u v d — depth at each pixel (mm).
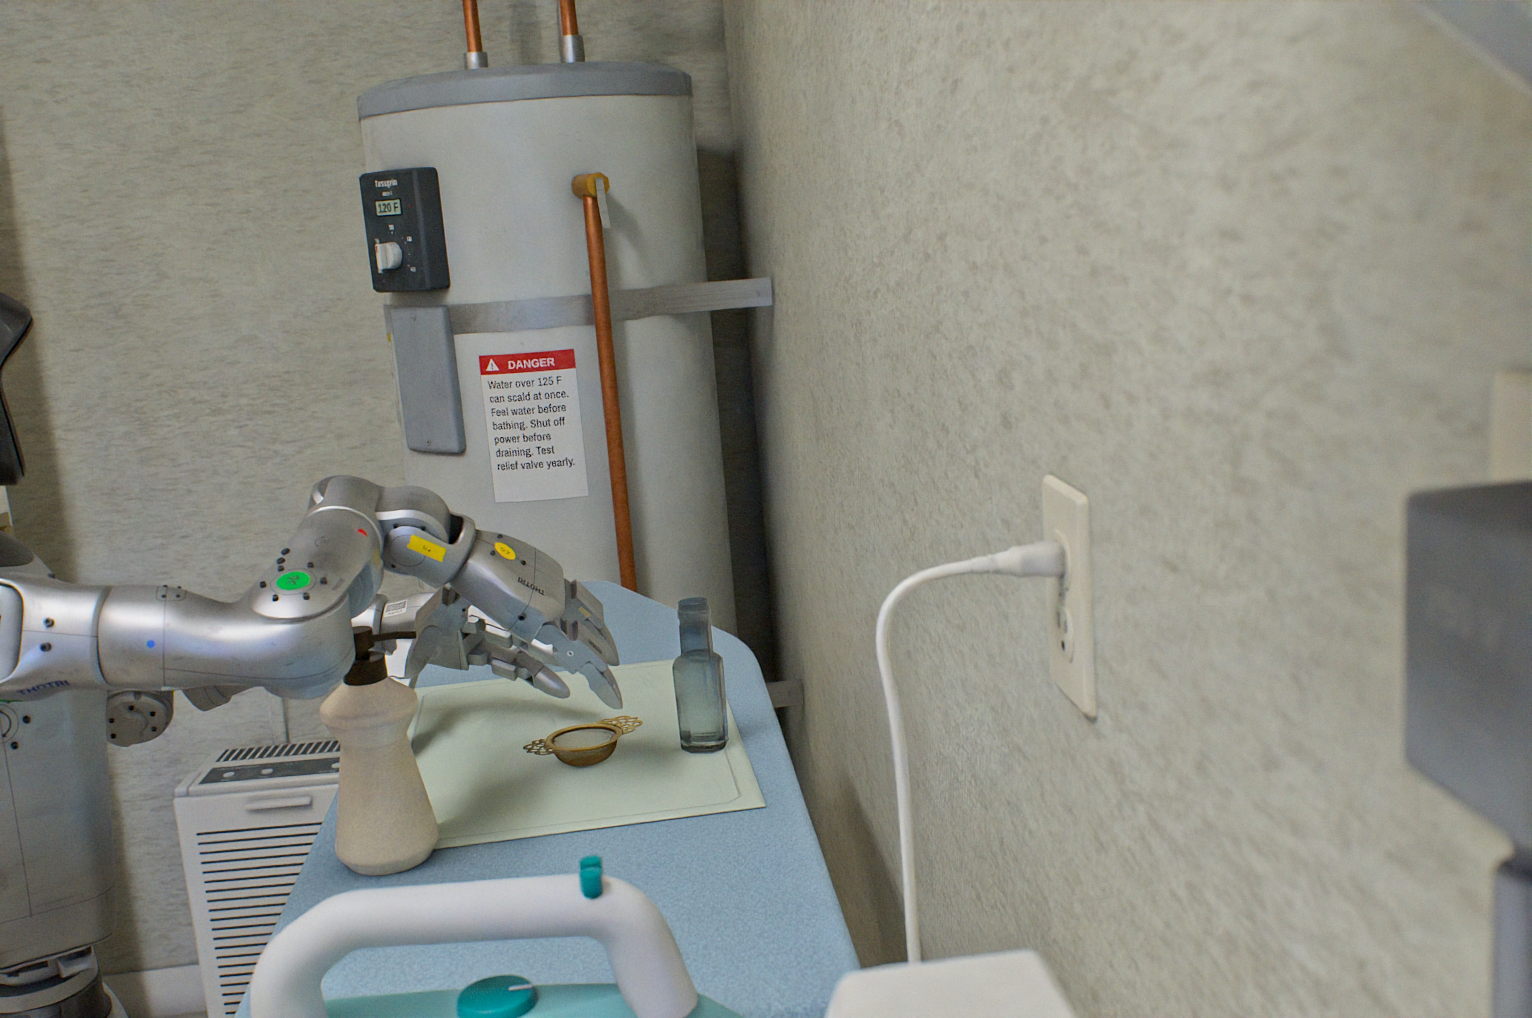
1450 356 425
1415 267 439
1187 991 697
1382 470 470
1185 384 627
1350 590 498
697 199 2270
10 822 1076
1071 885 880
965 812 1168
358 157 2562
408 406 2189
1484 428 412
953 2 957
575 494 2153
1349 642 503
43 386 2577
